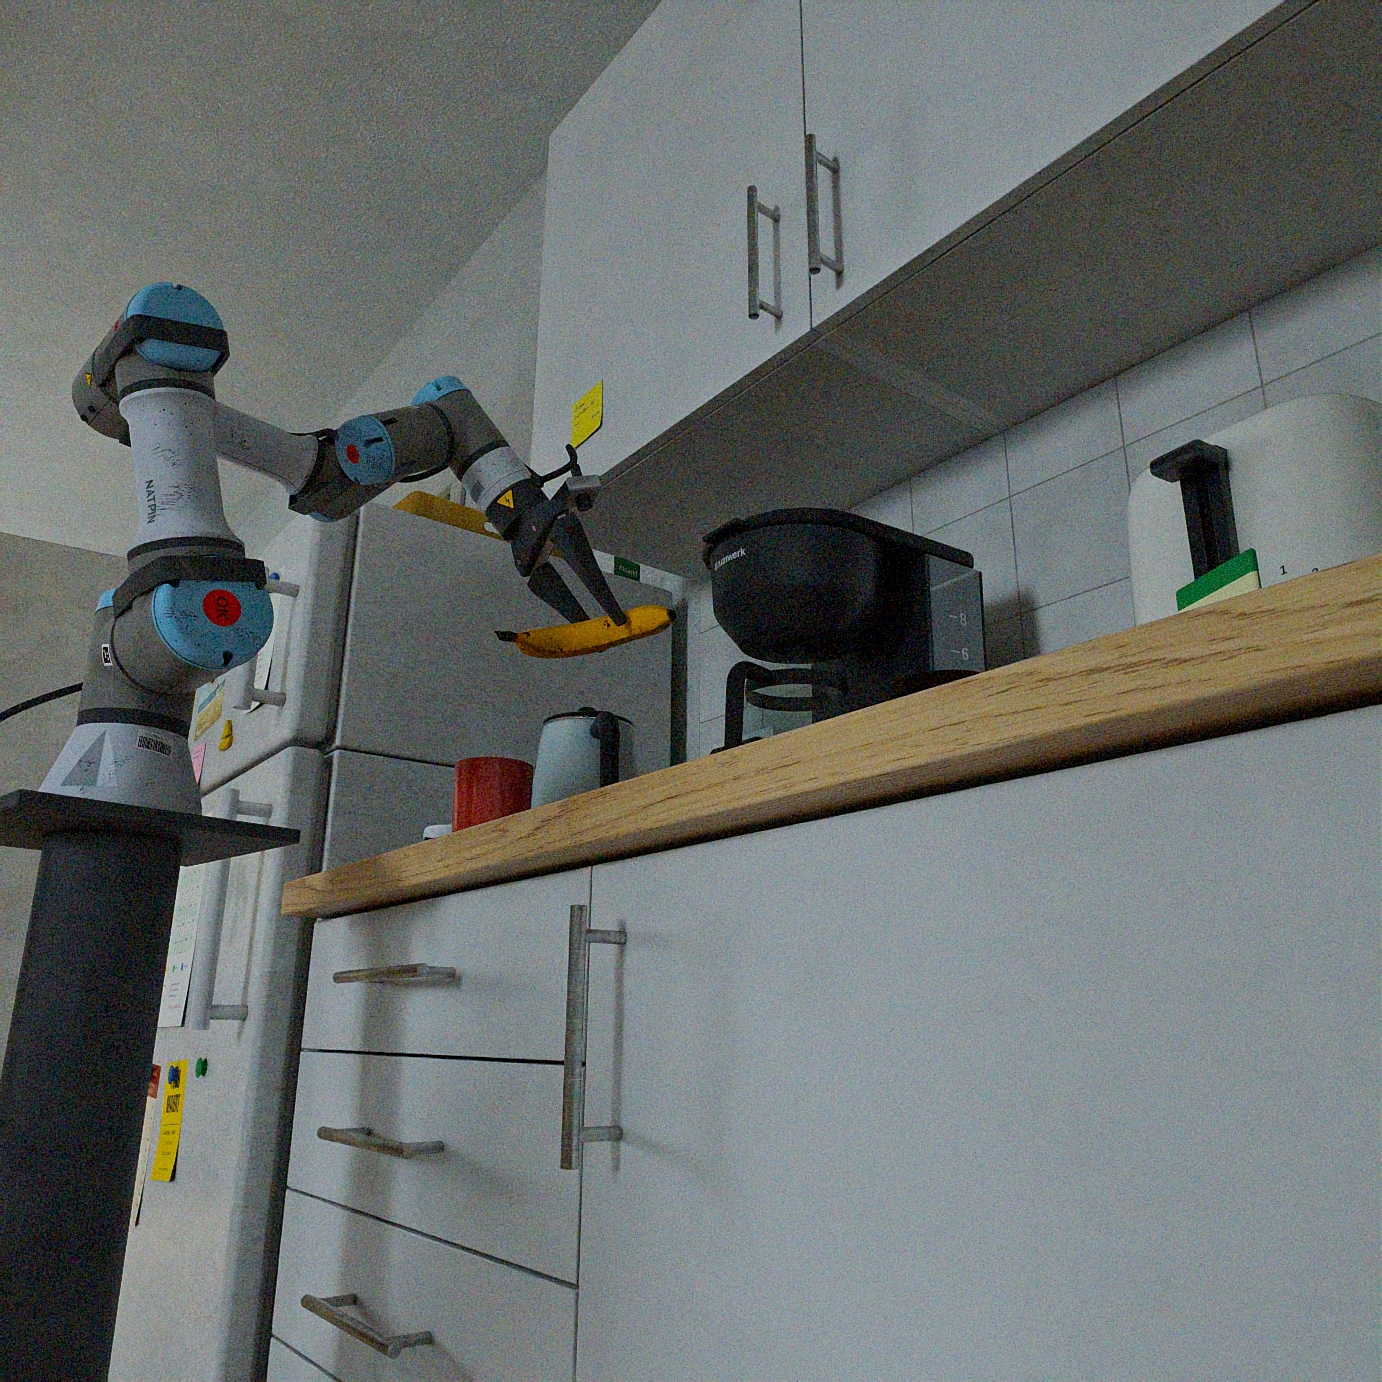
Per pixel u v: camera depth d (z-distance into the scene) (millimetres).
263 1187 1206
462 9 2228
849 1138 569
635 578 1829
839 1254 560
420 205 2762
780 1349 579
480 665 1532
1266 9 779
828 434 1336
